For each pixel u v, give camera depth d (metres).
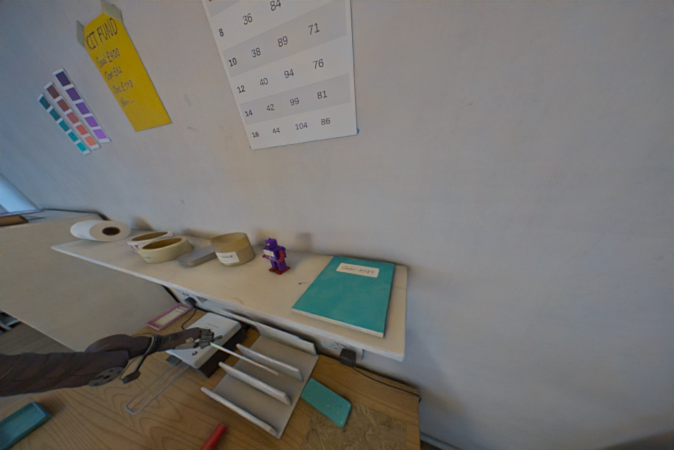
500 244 0.274
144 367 0.703
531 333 0.339
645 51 0.151
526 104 0.190
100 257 0.472
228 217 0.475
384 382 0.613
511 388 0.445
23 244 0.612
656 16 0.142
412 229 0.311
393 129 0.243
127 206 0.649
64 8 0.317
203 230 0.554
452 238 0.295
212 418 0.545
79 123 0.481
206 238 0.574
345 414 0.521
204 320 0.764
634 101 0.166
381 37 0.201
